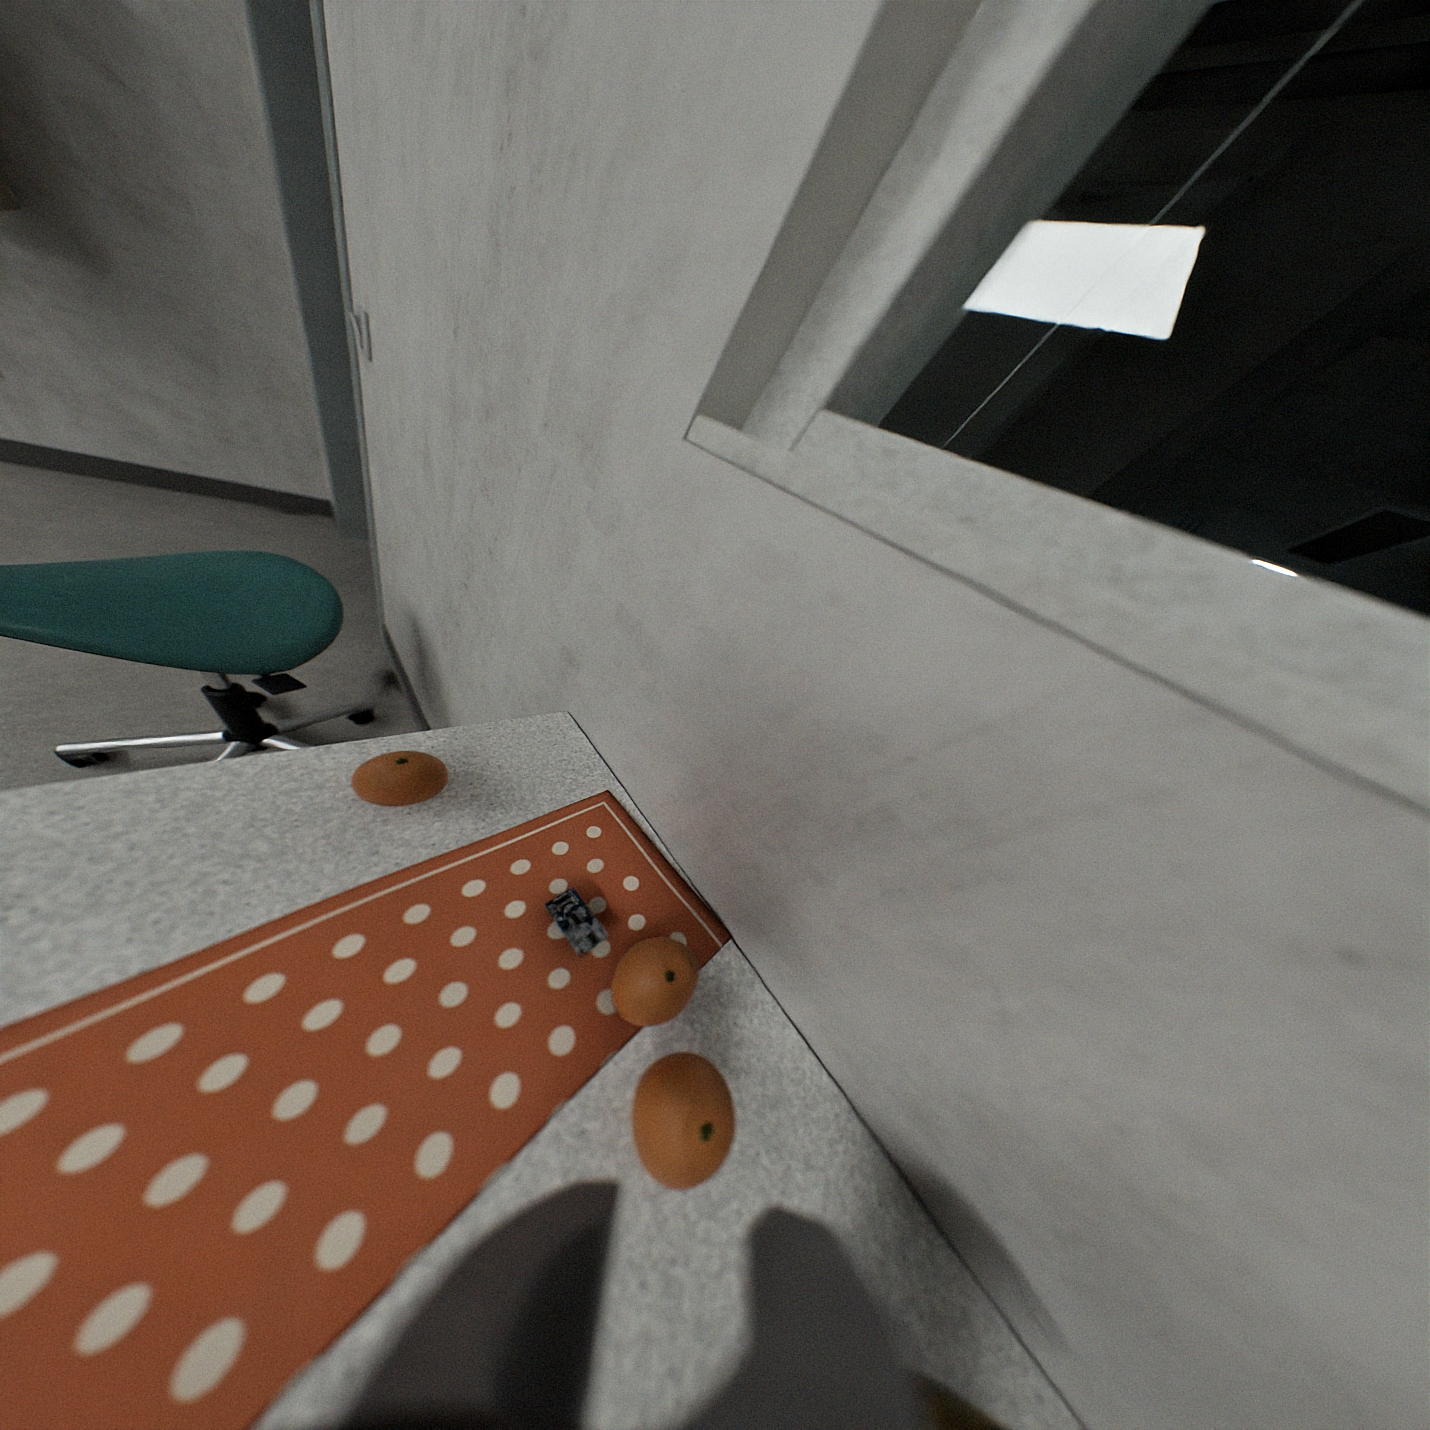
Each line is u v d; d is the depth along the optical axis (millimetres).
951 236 156
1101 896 130
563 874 262
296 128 969
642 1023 193
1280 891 103
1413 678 102
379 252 547
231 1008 161
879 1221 192
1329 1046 103
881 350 186
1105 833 126
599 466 280
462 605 606
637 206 209
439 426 513
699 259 189
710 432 205
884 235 164
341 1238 133
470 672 652
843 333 182
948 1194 195
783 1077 223
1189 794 111
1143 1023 129
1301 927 102
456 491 517
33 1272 111
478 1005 193
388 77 406
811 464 171
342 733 1051
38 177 988
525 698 487
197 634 543
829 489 167
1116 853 125
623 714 326
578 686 375
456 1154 156
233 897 190
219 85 998
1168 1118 129
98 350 1233
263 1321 118
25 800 187
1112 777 122
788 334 198
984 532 160
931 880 169
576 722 395
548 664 416
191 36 939
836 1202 191
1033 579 126
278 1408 111
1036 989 149
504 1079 177
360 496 1693
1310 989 103
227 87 1004
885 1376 53
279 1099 149
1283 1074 109
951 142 144
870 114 144
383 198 491
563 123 237
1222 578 121
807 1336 58
